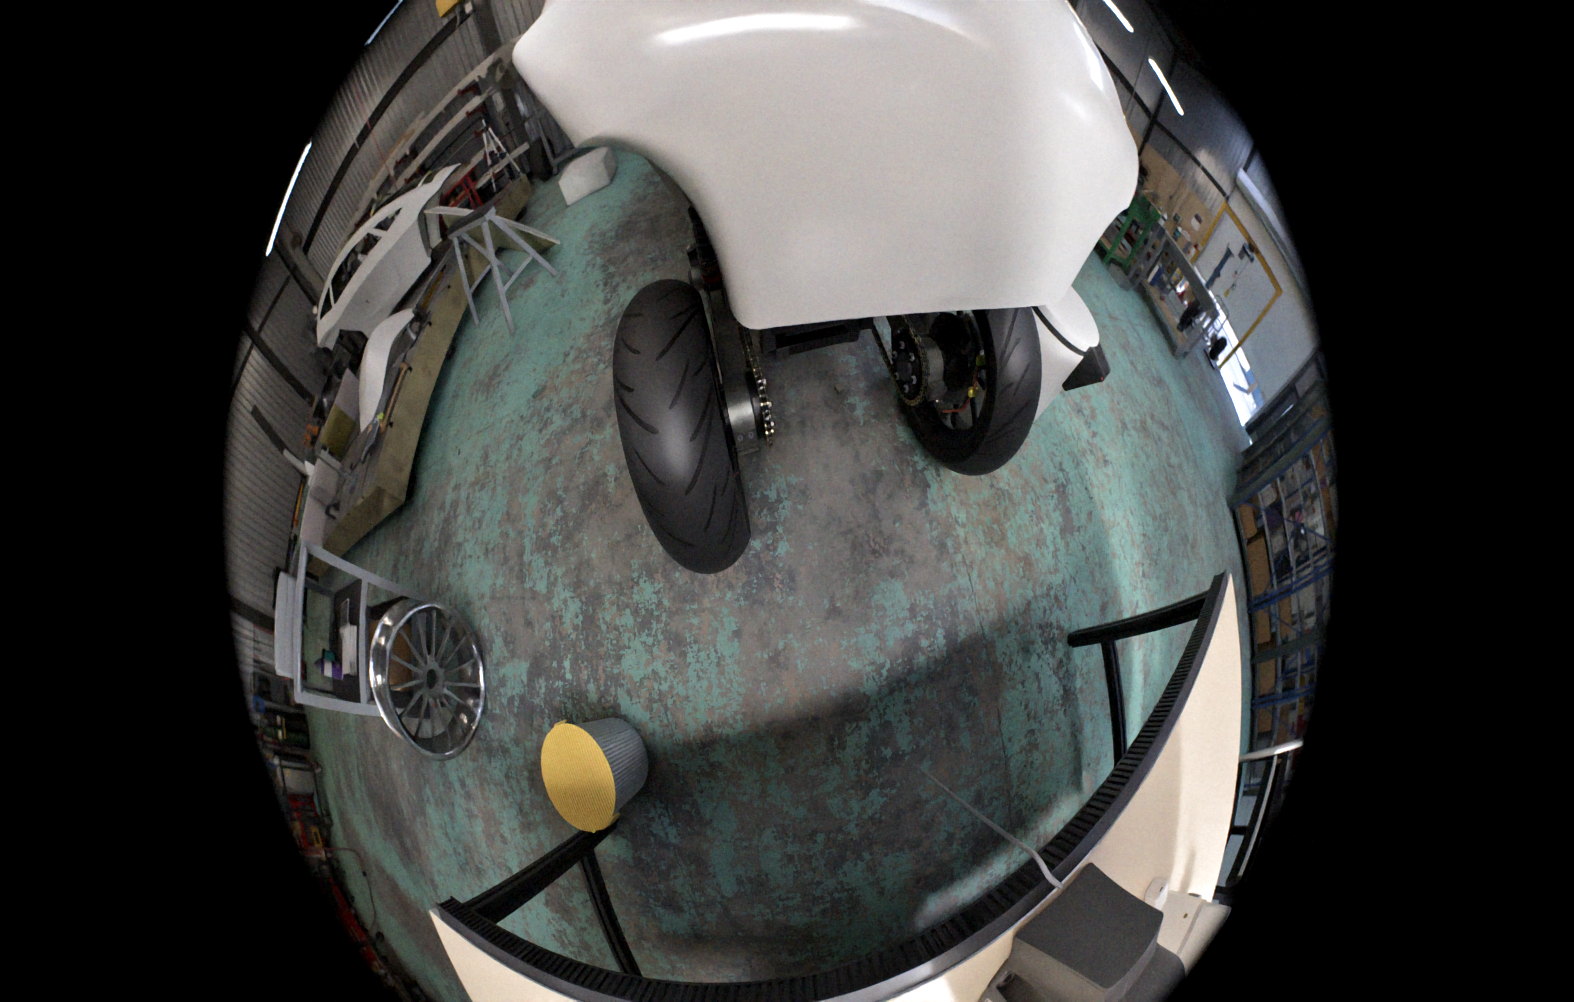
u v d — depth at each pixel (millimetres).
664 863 702
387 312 1356
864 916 626
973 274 266
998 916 144
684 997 137
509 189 1880
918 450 1124
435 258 1745
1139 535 968
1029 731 785
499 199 1786
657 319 499
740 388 758
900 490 1077
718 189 178
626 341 499
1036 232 219
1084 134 116
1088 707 769
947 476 1090
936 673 885
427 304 1261
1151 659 763
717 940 600
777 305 275
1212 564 822
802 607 968
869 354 1268
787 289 261
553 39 59
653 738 843
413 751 672
